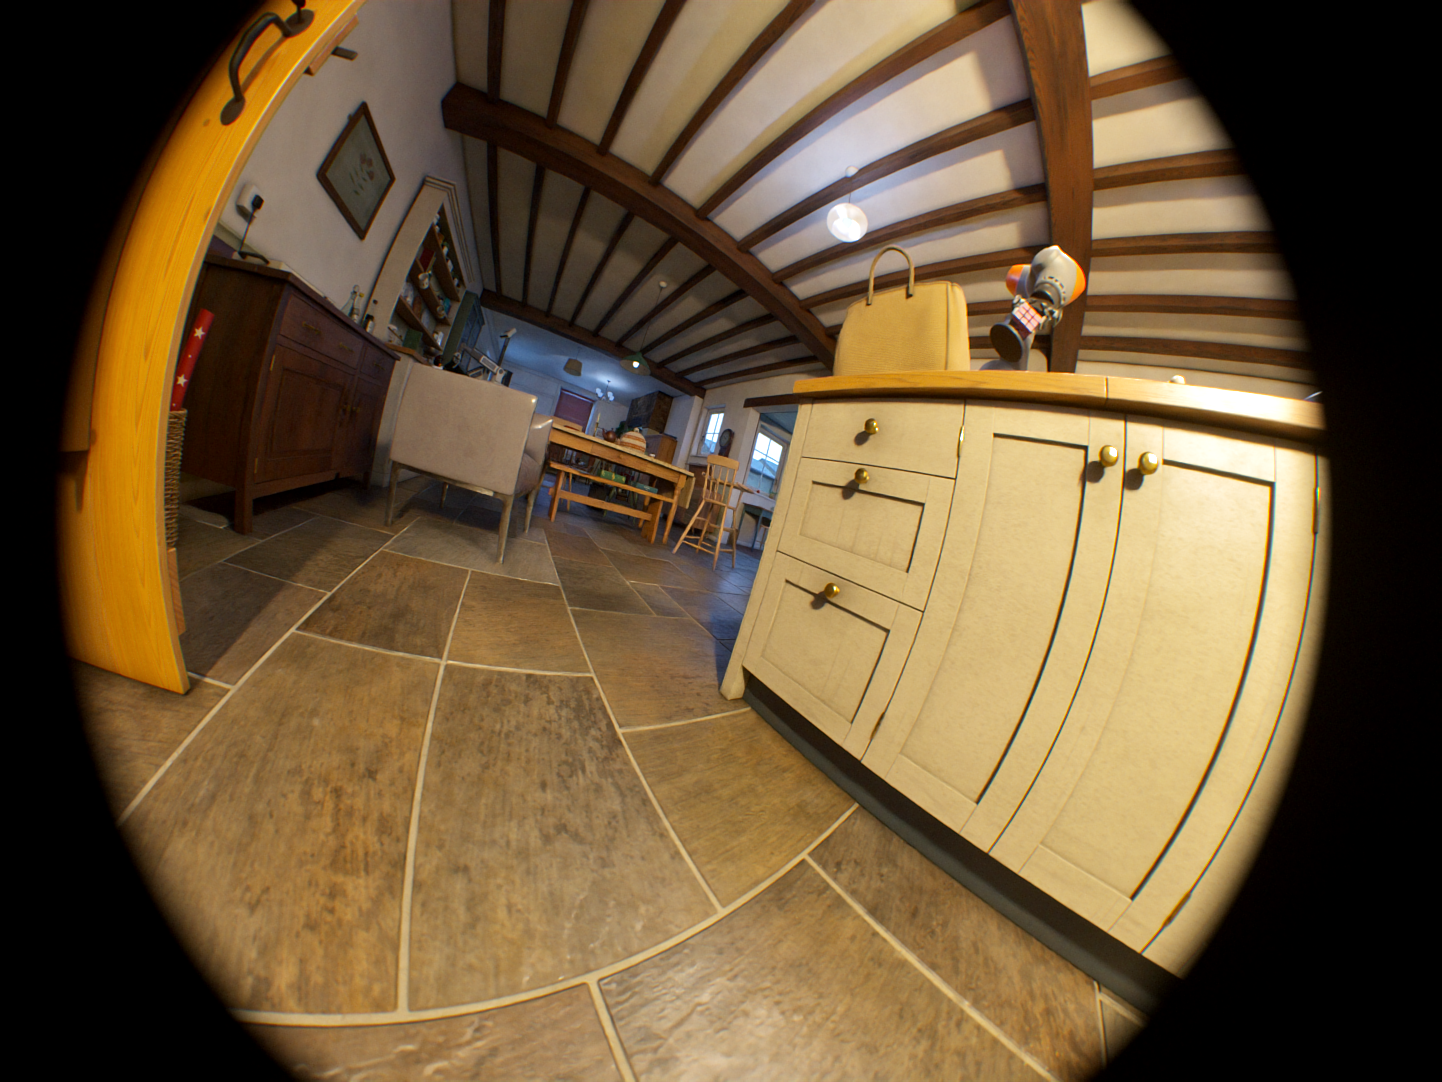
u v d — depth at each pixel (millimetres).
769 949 224
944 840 345
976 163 730
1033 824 211
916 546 529
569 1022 108
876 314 710
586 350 5844
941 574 475
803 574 756
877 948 208
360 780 228
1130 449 196
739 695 901
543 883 252
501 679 616
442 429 1074
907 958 183
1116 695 173
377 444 1421
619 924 233
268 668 232
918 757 424
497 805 332
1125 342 801
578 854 314
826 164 1214
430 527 1285
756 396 4978
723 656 1178
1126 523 201
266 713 180
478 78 757
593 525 3034
